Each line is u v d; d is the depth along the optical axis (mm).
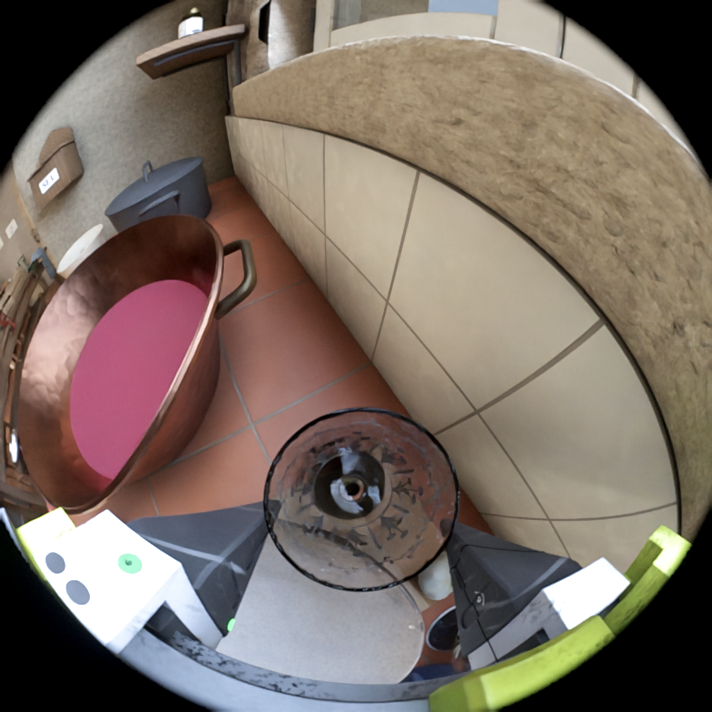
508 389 106
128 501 149
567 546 78
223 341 264
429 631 108
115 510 137
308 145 158
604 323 51
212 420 216
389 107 70
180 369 117
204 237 204
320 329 281
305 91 102
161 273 262
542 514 101
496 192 60
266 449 207
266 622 105
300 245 299
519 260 74
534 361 86
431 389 175
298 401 235
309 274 321
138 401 182
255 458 202
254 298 300
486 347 110
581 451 70
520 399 100
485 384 120
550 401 83
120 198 259
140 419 173
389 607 101
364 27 105
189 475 183
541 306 73
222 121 421
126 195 260
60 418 132
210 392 206
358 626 100
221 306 161
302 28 140
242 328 275
